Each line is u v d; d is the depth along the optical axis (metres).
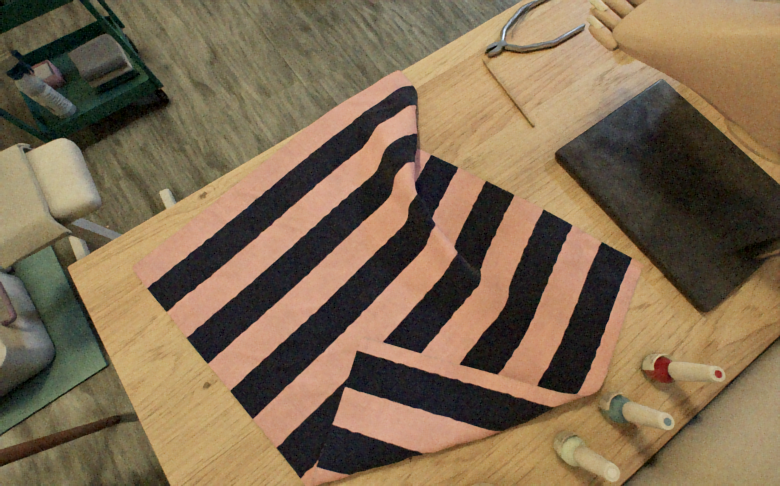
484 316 0.355
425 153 0.413
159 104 1.310
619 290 0.370
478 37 0.462
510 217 0.392
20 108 1.300
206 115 1.298
